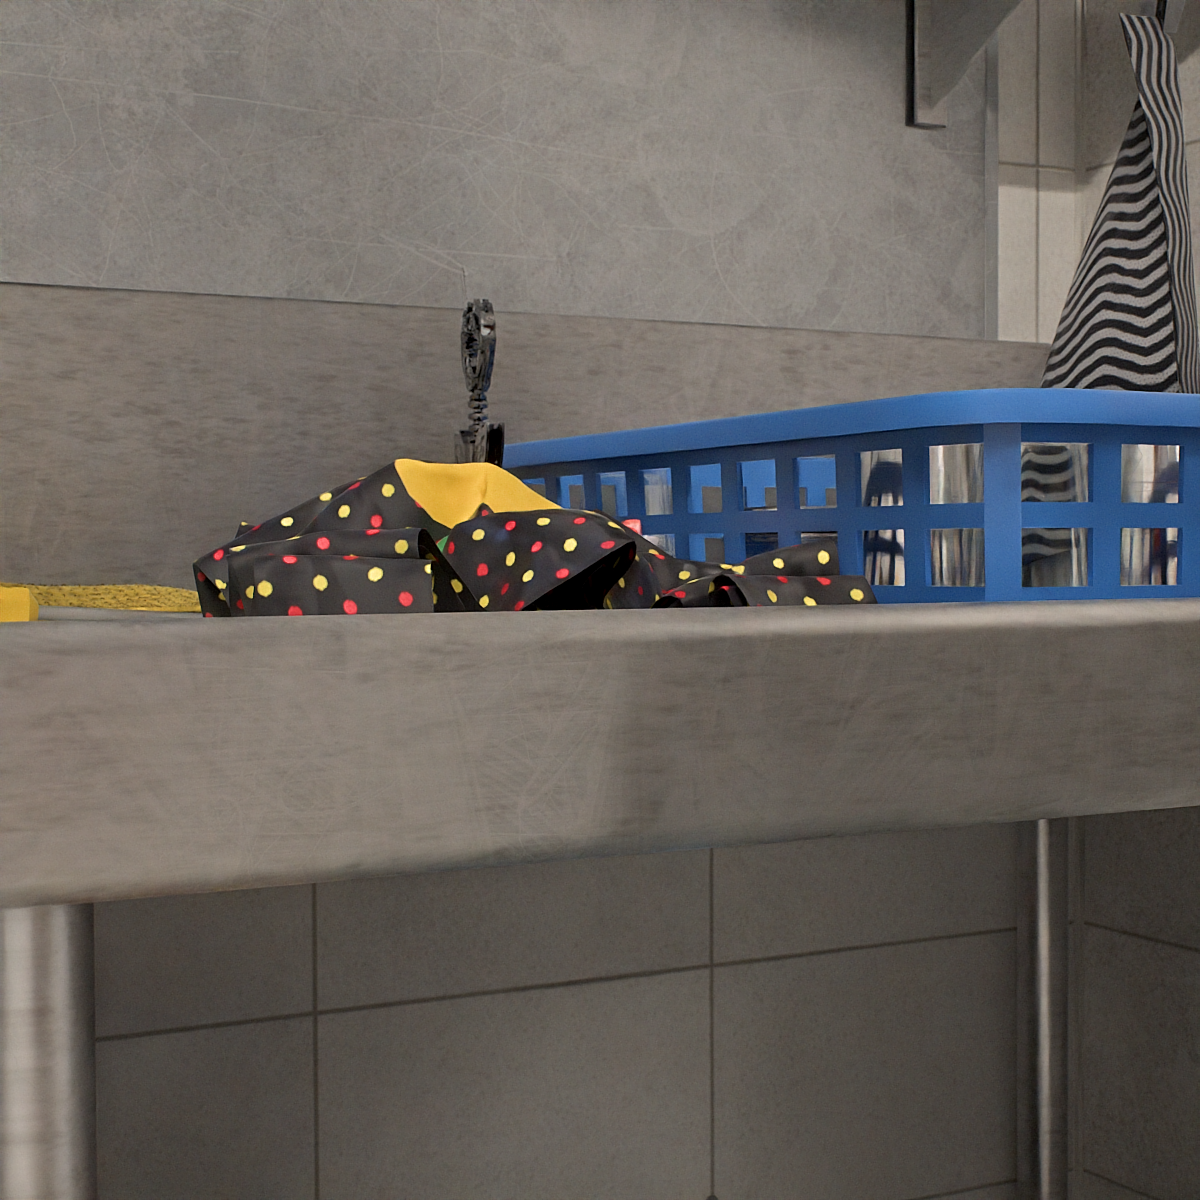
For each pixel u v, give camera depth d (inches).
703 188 54.31
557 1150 52.86
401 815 20.68
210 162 47.77
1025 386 58.78
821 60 56.06
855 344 55.85
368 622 20.62
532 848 21.45
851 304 56.73
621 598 27.47
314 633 20.24
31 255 45.82
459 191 50.87
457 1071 51.42
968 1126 59.42
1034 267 59.90
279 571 24.39
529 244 51.85
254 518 47.66
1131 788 25.46
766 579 26.59
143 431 46.34
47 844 18.95
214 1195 48.41
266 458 47.77
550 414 51.36
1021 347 58.68
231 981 48.49
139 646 19.36
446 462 50.00
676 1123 54.59
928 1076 58.67
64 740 19.01
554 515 26.68
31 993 20.13
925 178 57.87
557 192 52.20
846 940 57.16
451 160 50.75
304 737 20.15
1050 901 56.52
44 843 18.94
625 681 21.91
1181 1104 57.48
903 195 57.51
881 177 57.13
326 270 49.22
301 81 48.81
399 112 50.05
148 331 46.34
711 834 22.53
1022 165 59.59
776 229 55.47
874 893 57.59
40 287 45.16
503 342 50.68
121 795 19.28
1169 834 57.73
